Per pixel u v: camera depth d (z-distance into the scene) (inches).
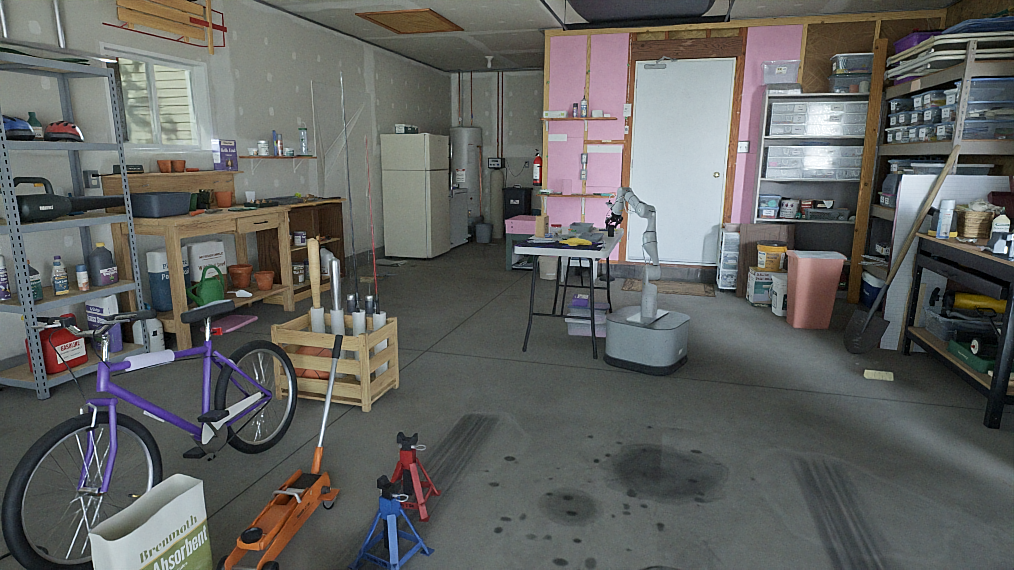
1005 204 145.53
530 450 103.38
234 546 77.42
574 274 257.32
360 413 117.71
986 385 115.04
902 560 75.72
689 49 226.53
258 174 204.76
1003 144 146.03
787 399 126.21
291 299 193.46
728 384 134.34
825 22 212.28
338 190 253.79
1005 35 144.09
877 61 199.17
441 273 259.45
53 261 138.51
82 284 132.52
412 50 290.73
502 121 365.74
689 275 243.70
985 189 148.42
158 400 123.17
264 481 92.90
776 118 222.03
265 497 88.56
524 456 101.29
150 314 72.46
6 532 63.48
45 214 122.35
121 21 151.27
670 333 137.76
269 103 207.88
